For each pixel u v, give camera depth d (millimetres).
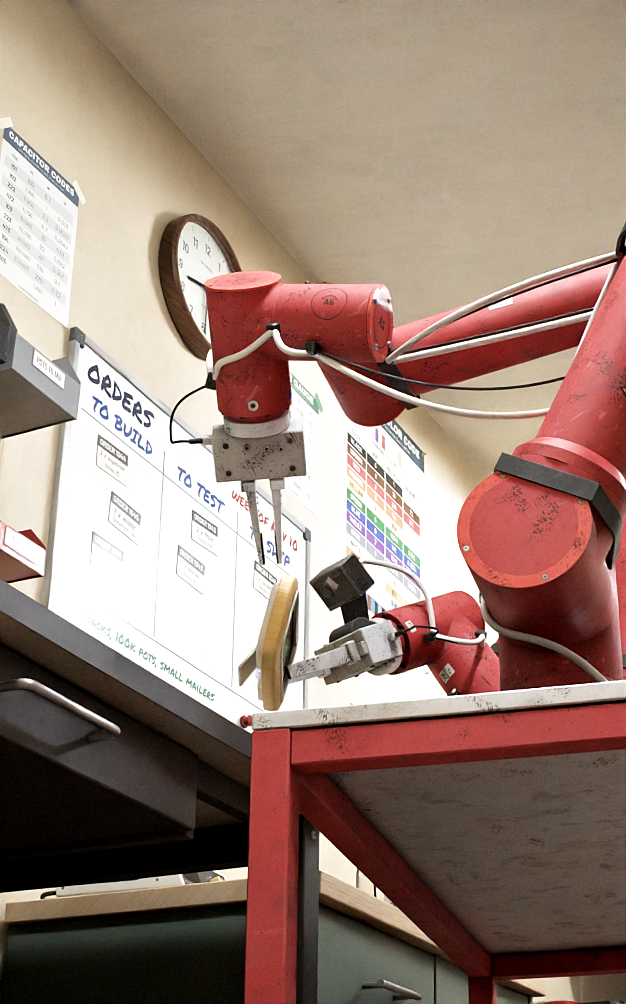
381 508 3649
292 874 1260
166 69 2945
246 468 1677
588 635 1434
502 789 1450
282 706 2986
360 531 3512
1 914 2125
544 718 1247
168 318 2904
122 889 2075
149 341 2823
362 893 2007
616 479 1366
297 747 1293
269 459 1674
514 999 2479
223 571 2882
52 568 2385
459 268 3509
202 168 3156
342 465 3494
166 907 1995
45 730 1386
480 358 1645
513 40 2864
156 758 1542
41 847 1663
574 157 3160
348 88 2989
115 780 1470
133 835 1615
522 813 1520
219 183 3214
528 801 1484
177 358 2906
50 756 1385
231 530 2942
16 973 2069
